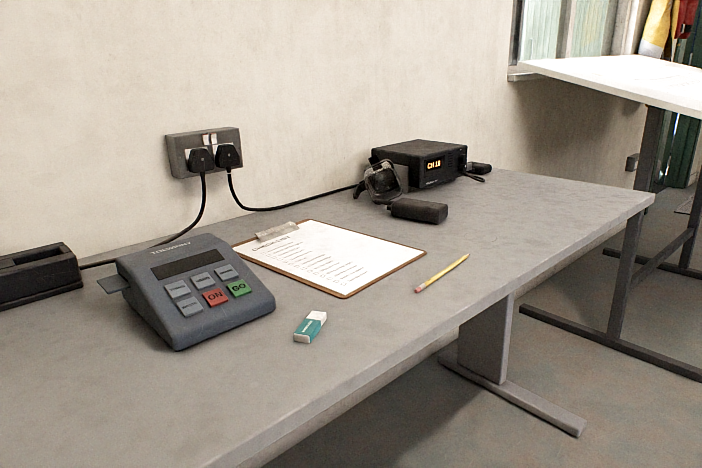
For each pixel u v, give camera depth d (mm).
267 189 1149
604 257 2638
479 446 1395
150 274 641
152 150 943
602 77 1617
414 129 1459
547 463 1329
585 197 1142
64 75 813
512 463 1333
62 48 802
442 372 1726
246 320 633
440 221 994
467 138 1660
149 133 931
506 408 1540
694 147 3759
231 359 565
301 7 1091
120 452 434
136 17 866
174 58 929
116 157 901
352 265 799
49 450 439
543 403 1500
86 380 536
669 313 2059
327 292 714
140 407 490
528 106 1890
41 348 600
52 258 731
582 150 2347
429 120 1497
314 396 498
